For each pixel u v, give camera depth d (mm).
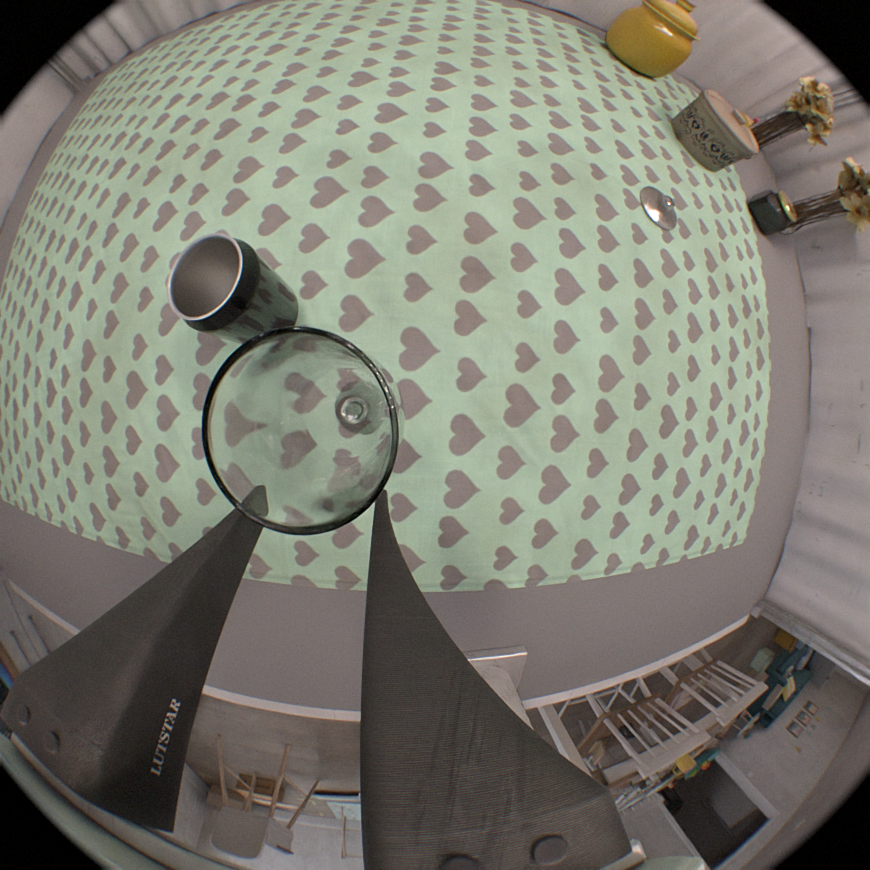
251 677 308
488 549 320
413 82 233
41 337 199
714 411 345
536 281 289
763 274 338
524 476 314
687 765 641
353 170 248
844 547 272
